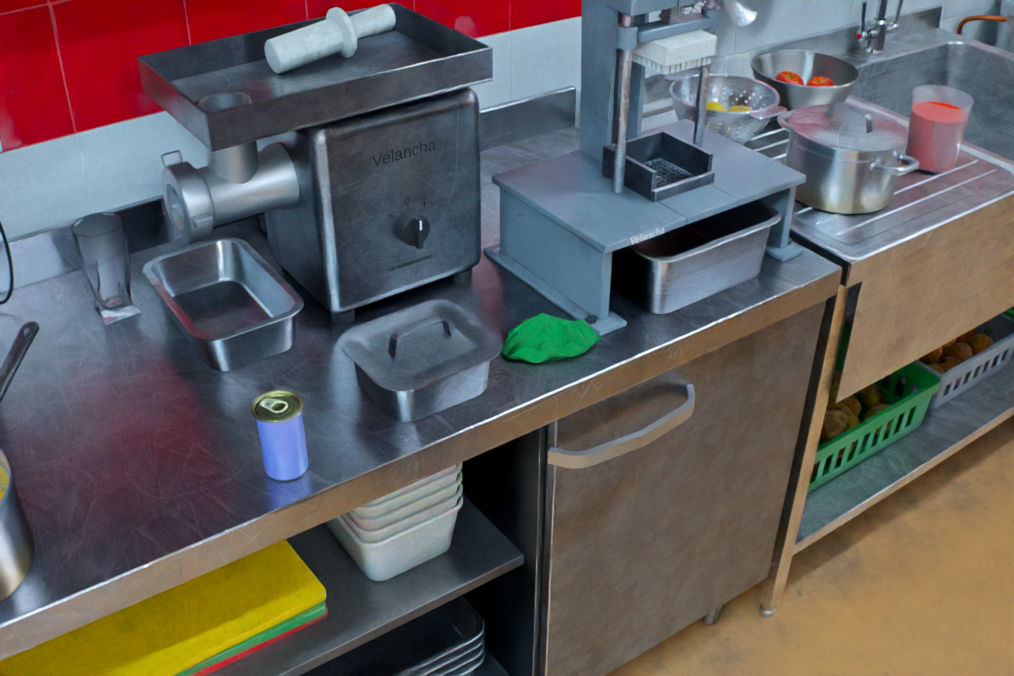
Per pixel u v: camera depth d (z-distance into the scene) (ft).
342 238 4.657
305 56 4.683
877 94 8.137
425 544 5.198
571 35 6.584
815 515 6.950
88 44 4.926
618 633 5.931
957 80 8.566
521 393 4.488
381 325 4.531
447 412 4.384
